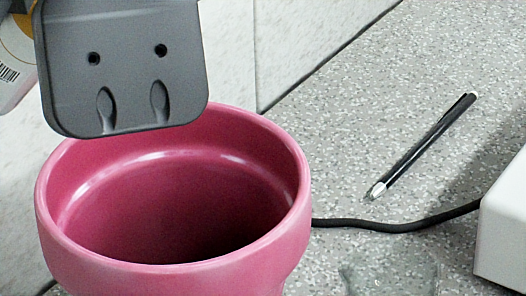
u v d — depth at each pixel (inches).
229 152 26.79
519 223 27.40
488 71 37.18
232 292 22.66
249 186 26.65
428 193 31.98
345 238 30.22
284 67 38.62
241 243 27.27
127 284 21.99
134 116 13.78
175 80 14.03
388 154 33.27
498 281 28.58
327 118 34.47
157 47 14.19
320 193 31.63
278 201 25.96
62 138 29.65
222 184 26.94
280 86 38.77
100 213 25.91
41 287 30.67
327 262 29.42
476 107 35.50
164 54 14.06
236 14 35.11
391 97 35.60
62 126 13.40
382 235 30.42
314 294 28.45
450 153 33.53
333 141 33.58
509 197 27.74
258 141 26.24
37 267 30.28
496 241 27.99
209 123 26.49
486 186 32.42
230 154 26.78
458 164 33.14
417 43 38.23
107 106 13.72
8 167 28.14
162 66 13.97
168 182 26.86
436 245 30.26
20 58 19.27
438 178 32.55
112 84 13.69
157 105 13.99
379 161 32.98
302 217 23.81
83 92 13.54
